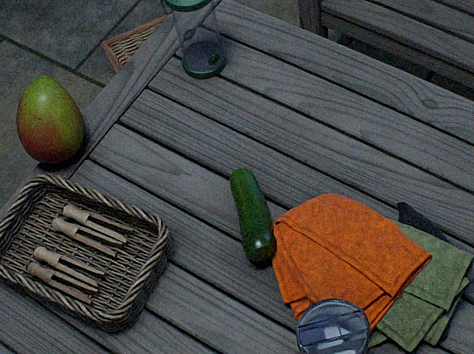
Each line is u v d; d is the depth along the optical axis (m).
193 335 1.046
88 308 1.024
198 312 1.060
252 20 1.331
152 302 1.076
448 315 0.985
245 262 1.092
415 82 1.222
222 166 1.181
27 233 1.148
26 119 1.134
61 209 1.166
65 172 1.210
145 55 1.318
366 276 0.978
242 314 1.051
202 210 1.146
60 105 1.137
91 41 2.353
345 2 1.722
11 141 2.185
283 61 1.287
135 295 1.030
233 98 1.246
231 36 1.320
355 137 1.188
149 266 1.048
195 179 1.175
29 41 2.387
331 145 1.178
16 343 1.064
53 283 1.079
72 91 2.255
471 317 1.008
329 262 1.010
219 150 1.196
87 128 1.250
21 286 1.084
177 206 1.163
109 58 2.099
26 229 1.168
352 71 1.248
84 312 1.023
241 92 1.251
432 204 1.105
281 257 1.062
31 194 1.165
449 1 1.691
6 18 2.456
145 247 1.119
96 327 1.066
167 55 1.312
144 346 1.043
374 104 1.210
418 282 0.973
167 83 1.279
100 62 2.302
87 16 2.412
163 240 1.066
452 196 1.108
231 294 1.073
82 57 2.322
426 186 1.122
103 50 2.326
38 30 2.407
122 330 1.055
